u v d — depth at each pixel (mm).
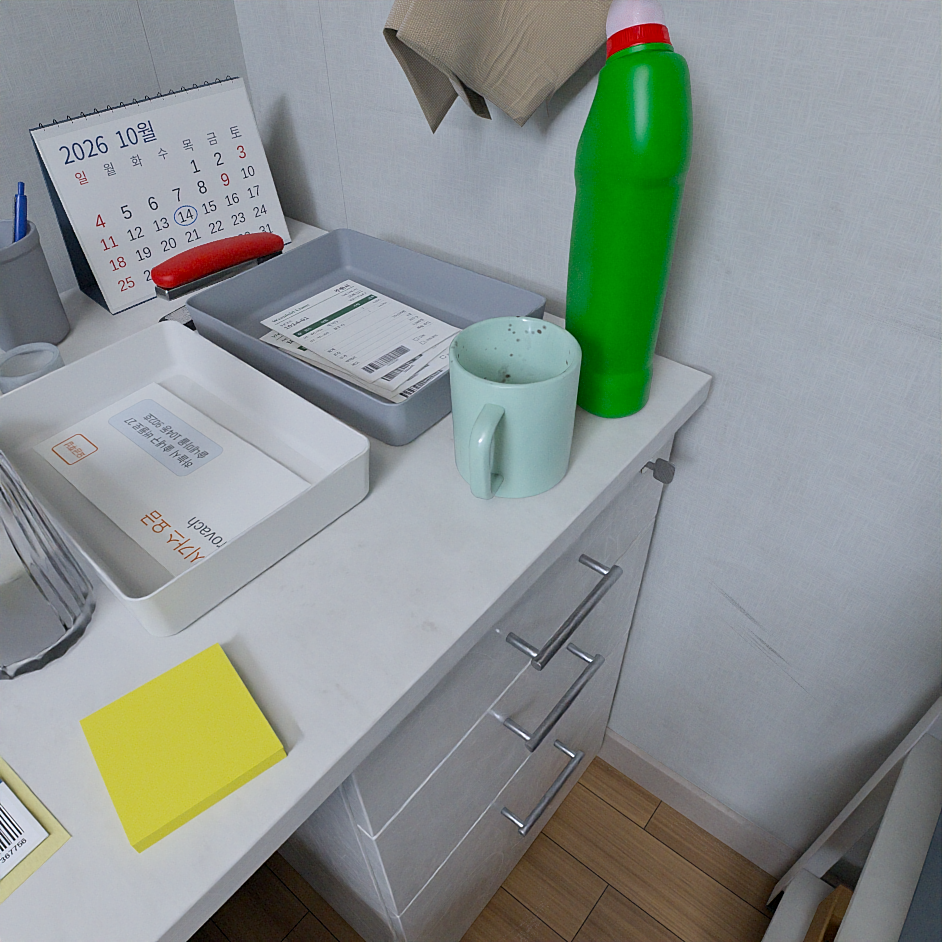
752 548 671
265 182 728
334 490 432
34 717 352
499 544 438
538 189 609
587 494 469
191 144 663
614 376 500
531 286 674
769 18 425
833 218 466
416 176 692
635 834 991
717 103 474
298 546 439
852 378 518
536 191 611
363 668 373
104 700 360
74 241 661
